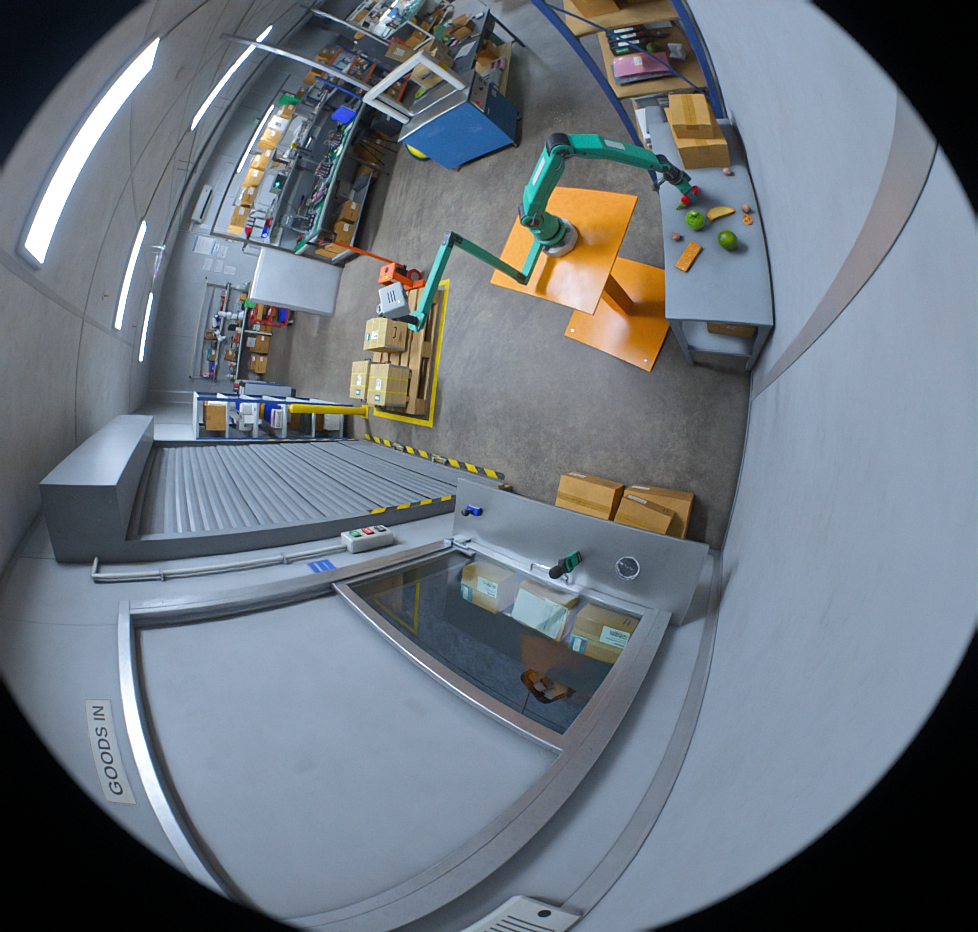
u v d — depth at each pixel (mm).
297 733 403
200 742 262
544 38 2116
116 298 1763
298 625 764
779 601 335
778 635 277
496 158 2613
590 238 1140
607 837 202
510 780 375
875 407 162
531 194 927
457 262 2899
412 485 2269
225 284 6133
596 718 500
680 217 908
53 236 380
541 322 2337
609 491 1804
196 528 1068
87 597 407
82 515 543
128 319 2455
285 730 399
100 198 703
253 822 144
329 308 4440
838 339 261
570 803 305
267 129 2684
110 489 649
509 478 2496
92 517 578
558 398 2249
